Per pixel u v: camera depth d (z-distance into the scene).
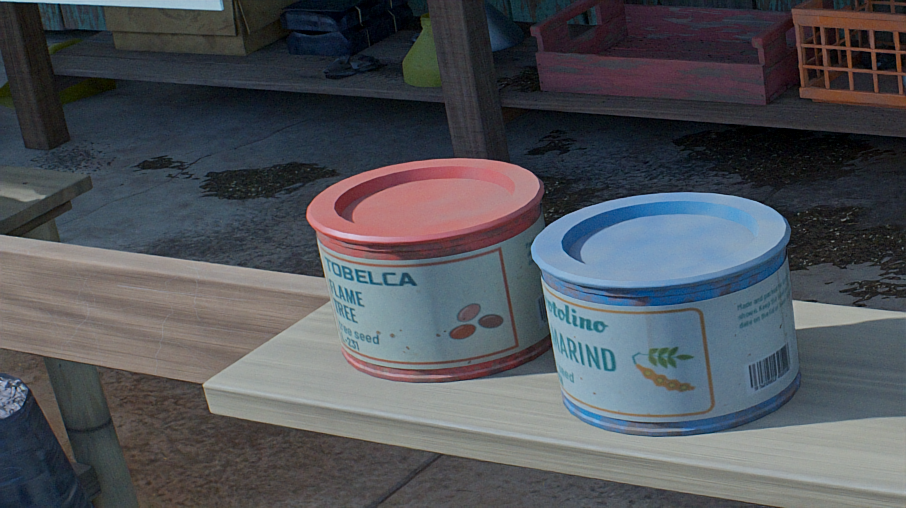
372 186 0.911
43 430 1.088
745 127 4.032
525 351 0.887
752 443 0.805
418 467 2.805
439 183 0.915
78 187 2.351
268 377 0.890
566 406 0.843
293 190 3.878
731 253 0.817
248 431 2.935
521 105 3.751
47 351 1.135
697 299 0.790
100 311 1.099
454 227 0.849
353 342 0.884
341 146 4.101
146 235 3.710
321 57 4.106
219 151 4.135
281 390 0.877
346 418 0.861
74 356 1.126
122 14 4.221
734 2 4.168
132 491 2.534
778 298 0.817
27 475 1.068
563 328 0.815
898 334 0.889
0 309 1.136
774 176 3.762
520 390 0.863
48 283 1.107
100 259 1.087
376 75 3.960
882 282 3.287
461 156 3.770
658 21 4.001
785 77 3.679
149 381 3.116
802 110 3.582
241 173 3.988
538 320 0.889
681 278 0.784
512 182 0.896
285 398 0.873
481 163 0.920
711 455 0.798
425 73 3.855
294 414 0.873
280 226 3.706
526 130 4.109
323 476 2.792
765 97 3.615
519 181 0.895
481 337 0.870
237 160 4.068
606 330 0.799
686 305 0.789
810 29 3.776
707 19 3.957
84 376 2.438
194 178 3.982
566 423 0.832
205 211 3.807
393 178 0.917
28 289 1.117
